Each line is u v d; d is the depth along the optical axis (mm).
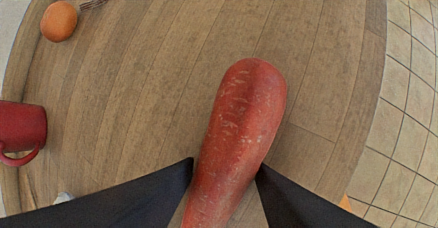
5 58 171
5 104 119
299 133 107
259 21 116
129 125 140
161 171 72
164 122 131
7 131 117
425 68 664
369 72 94
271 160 110
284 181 66
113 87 147
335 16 101
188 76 127
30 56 225
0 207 190
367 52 94
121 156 141
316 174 102
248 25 118
